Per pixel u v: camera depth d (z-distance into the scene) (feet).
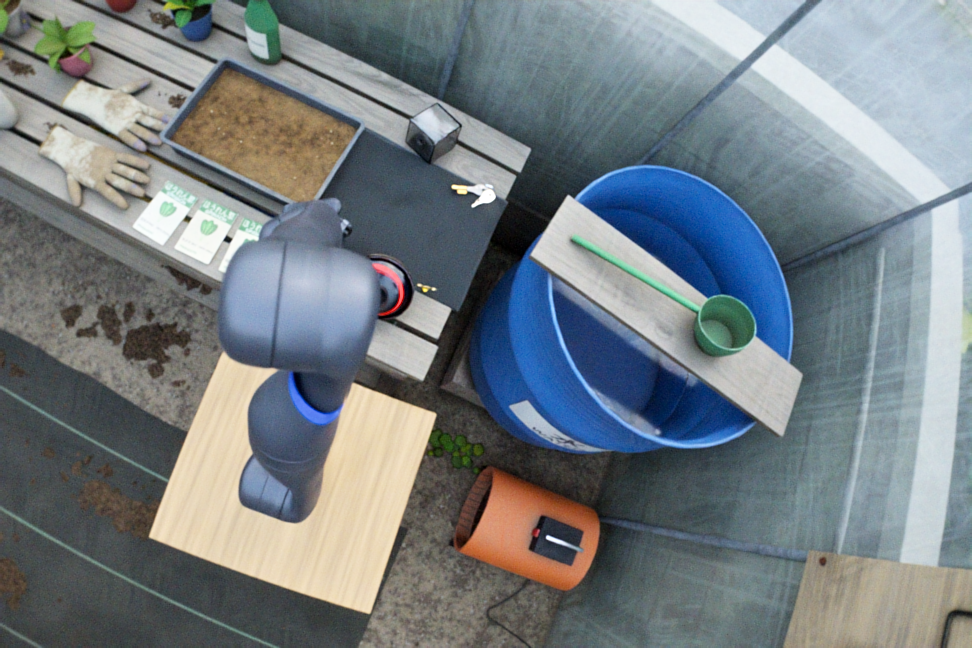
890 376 3.245
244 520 2.971
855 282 3.946
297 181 3.202
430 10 3.678
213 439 3.024
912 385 3.003
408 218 3.495
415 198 3.542
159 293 5.040
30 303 4.595
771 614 3.254
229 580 4.638
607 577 5.384
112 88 3.086
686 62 3.290
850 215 3.852
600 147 4.391
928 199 3.395
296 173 3.215
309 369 1.171
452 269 3.502
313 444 1.565
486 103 4.420
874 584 2.335
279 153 3.218
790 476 3.731
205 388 4.986
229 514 2.953
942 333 3.082
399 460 3.328
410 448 3.366
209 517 2.914
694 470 4.911
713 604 3.809
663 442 3.042
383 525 3.206
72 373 4.599
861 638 2.245
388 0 3.712
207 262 3.045
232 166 3.103
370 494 3.228
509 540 4.494
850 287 3.980
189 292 4.539
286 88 3.263
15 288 4.571
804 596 2.704
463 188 3.609
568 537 4.480
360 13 3.926
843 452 3.359
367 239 3.381
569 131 4.359
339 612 4.868
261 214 3.218
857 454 3.001
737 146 3.761
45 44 2.706
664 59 3.340
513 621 5.336
